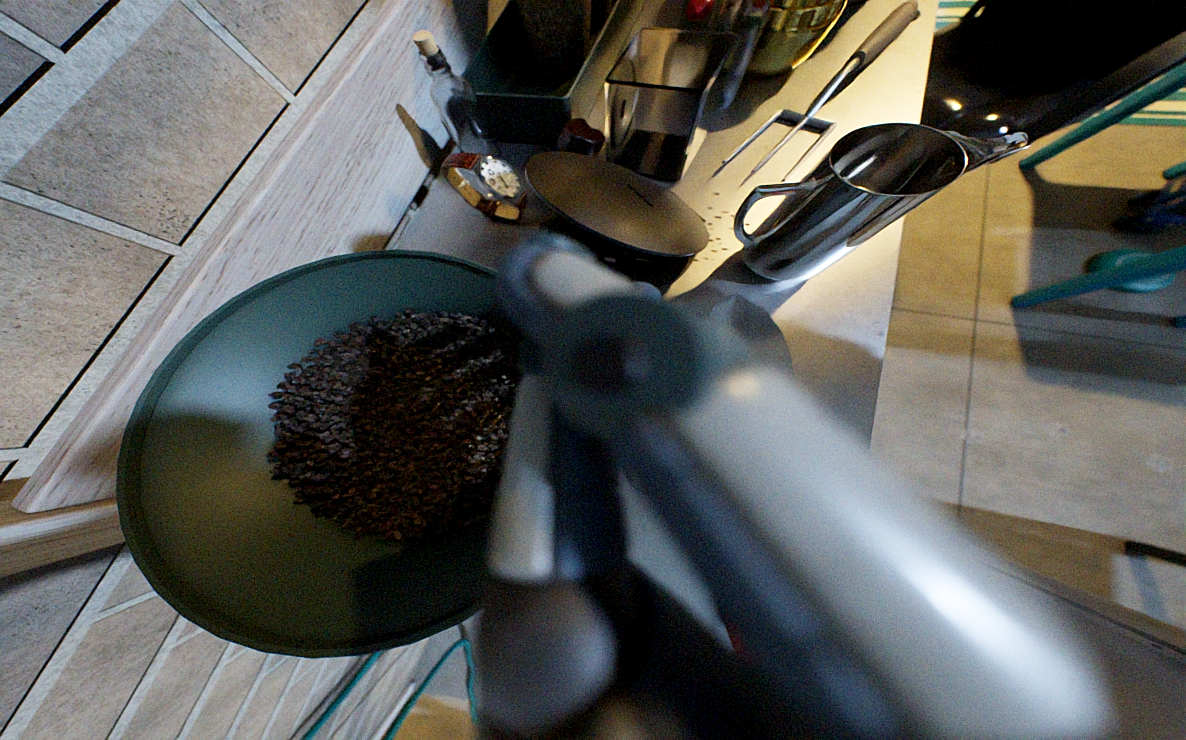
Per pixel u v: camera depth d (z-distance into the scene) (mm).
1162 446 865
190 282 165
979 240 1081
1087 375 932
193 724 306
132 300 181
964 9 1363
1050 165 1126
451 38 262
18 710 192
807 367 202
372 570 138
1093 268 1003
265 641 109
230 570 129
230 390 164
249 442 168
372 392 183
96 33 144
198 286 166
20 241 144
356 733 677
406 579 130
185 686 286
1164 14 549
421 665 925
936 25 1357
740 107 267
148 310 188
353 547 151
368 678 642
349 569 139
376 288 171
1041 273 1027
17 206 140
